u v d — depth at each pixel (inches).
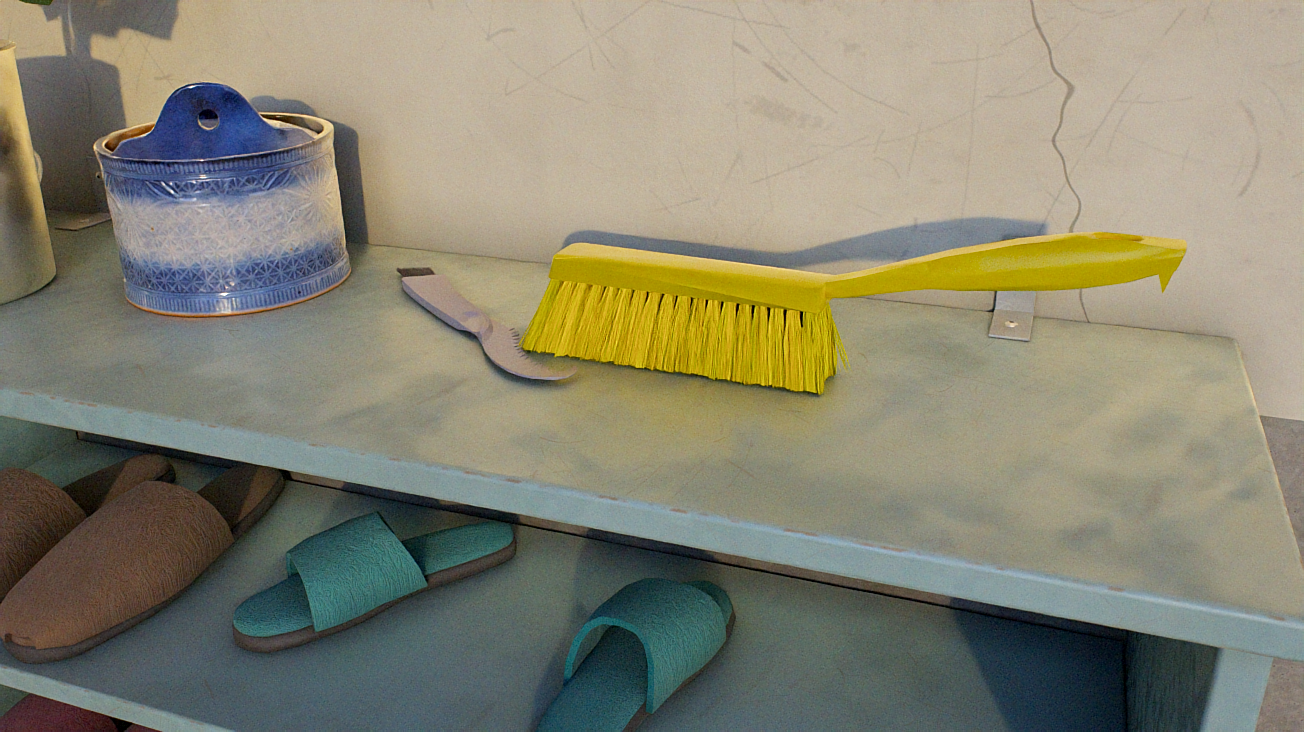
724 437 21.94
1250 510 19.20
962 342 26.27
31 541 32.94
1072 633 30.61
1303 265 25.39
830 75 27.45
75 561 30.98
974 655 29.80
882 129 27.51
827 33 27.09
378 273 31.43
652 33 28.61
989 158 26.89
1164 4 24.37
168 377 24.94
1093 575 17.47
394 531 35.84
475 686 28.88
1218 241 25.82
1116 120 25.59
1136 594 17.11
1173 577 17.40
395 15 30.96
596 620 27.90
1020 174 26.78
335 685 28.98
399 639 30.72
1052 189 26.66
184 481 39.01
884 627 30.96
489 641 30.59
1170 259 20.20
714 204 29.80
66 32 35.19
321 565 30.62
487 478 20.70
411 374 24.93
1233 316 26.33
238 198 27.51
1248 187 25.17
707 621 28.81
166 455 41.04
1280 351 26.26
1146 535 18.51
